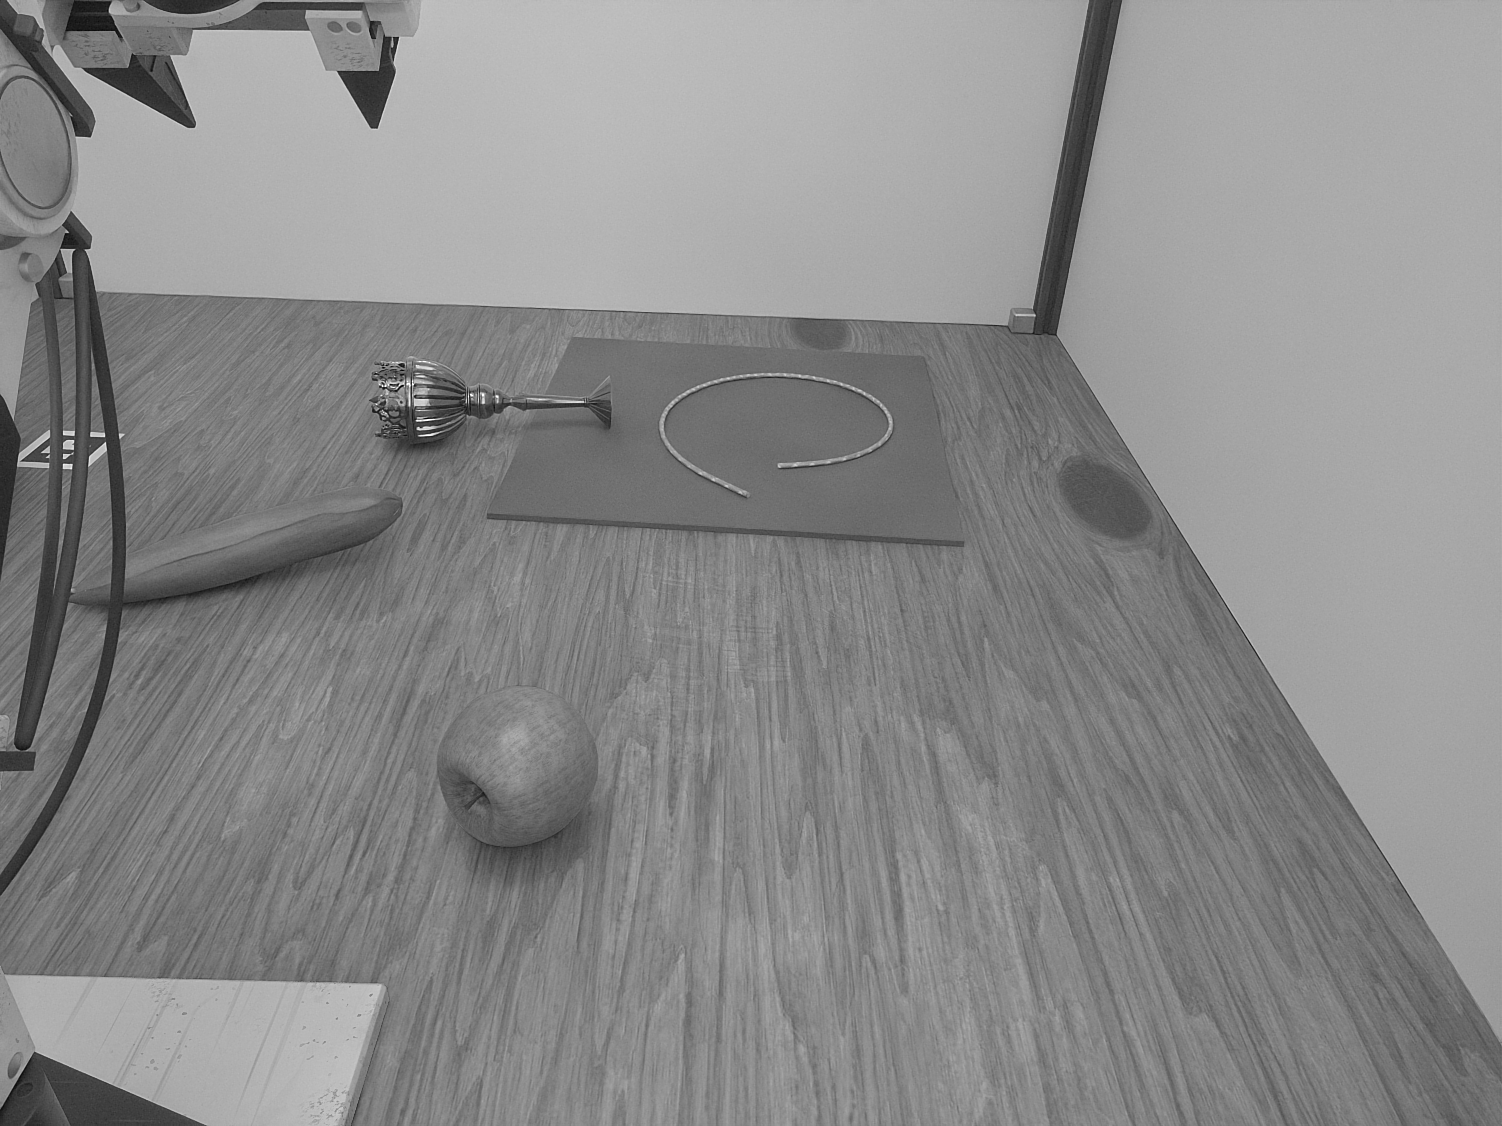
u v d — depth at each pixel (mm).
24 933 427
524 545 672
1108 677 586
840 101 911
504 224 964
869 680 576
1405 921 458
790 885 461
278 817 482
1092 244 906
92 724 373
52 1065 362
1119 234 844
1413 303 479
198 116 917
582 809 493
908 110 915
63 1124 306
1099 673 589
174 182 945
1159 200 767
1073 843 487
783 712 553
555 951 430
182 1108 361
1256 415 617
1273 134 608
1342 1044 409
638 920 444
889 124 921
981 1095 387
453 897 450
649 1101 380
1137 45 819
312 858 464
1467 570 439
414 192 950
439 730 532
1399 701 480
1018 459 792
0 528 293
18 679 551
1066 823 497
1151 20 793
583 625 607
